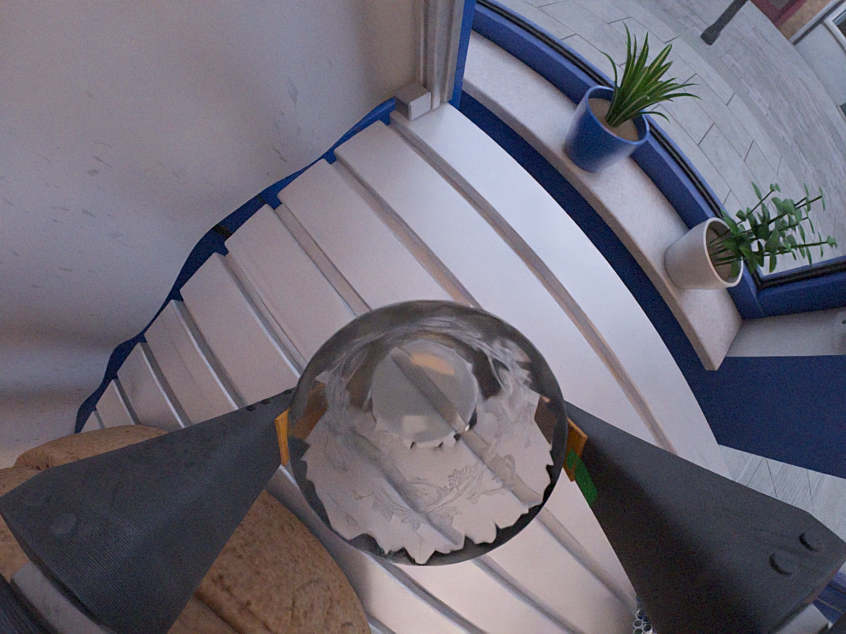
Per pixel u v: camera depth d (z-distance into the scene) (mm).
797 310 259
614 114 297
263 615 79
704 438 162
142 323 163
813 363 203
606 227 475
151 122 84
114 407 163
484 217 188
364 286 171
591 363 168
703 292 385
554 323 170
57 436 139
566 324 170
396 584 154
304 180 178
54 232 74
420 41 131
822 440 209
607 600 150
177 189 128
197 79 82
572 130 355
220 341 168
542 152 425
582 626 148
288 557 116
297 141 154
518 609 151
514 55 426
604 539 156
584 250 174
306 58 109
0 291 55
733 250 255
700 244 298
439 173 191
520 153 521
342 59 126
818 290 209
